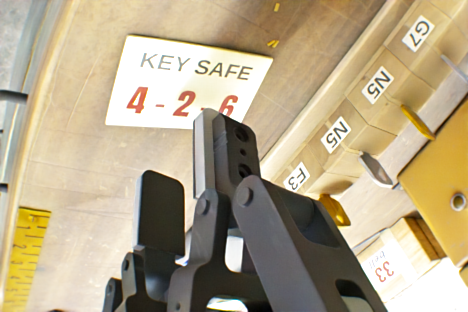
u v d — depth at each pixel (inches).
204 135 5.12
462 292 19.83
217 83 7.42
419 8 7.32
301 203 3.91
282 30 7.17
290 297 2.80
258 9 6.63
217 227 4.03
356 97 8.49
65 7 5.77
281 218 3.26
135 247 5.68
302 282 2.77
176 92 7.20
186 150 8.60
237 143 5.02
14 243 8.58
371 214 15.94
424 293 22.01
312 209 3.98
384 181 8.30
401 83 7.56
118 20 5.77
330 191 9.69
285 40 7.37
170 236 6.04
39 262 9.65
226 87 7.58
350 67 8.26
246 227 3.59
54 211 8.38
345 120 8.64
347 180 9.63
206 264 3.77
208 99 7.63
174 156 8.59
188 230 10.88
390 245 18.18
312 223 3.96
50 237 9.02
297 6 6.86
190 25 6.37
